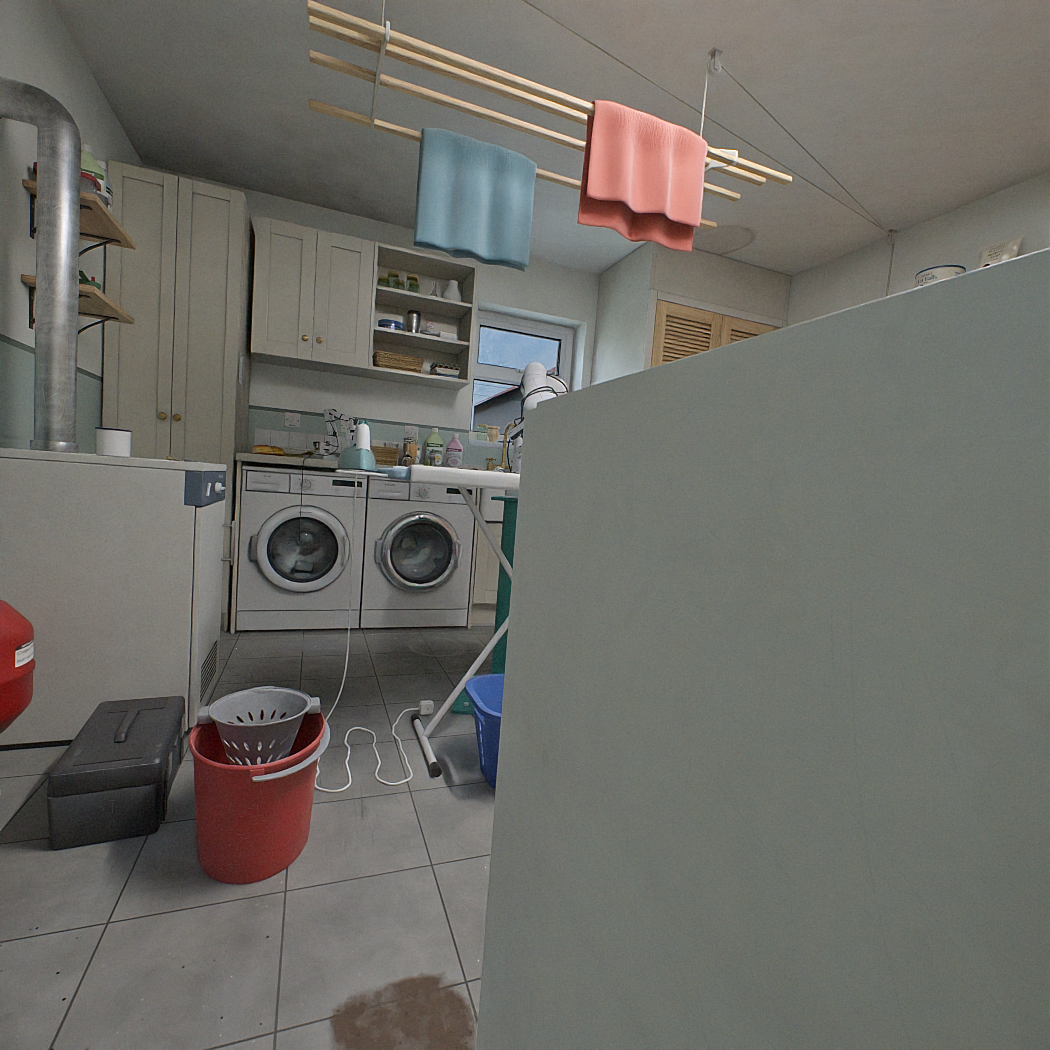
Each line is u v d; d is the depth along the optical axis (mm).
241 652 2500
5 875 1099
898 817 94
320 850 1242
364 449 1521
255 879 1129
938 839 88
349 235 3299
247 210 2758
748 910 124
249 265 2930
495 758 1509
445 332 3311
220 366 2655
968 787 84
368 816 1379
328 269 2994
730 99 2108
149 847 1209
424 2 1785
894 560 96
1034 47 1774
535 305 3757
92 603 1578
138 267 2502
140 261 2502
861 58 1870
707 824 137
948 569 88
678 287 3366
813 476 113
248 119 2463
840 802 104
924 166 2420
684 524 151
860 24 1740
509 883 262
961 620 86
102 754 1236
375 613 3009
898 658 95
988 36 1747
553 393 1934
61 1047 791
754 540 127
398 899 1117
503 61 2008
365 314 3083
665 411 162
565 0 1737
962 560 86
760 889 121
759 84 2022
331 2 1813
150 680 1648
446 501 3083
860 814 100
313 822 1339
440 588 3124
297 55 2058
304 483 2791
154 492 1606
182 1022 839
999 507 82
